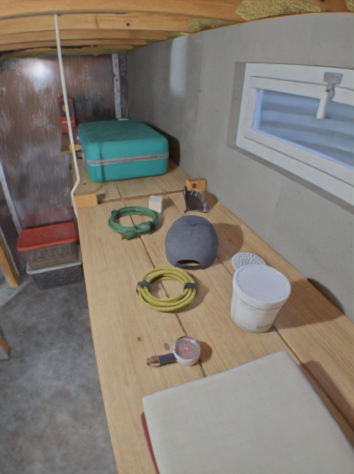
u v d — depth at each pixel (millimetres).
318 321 610
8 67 1969
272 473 320
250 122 921
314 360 524
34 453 1585
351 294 603
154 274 700
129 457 379
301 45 589
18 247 2502
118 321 606
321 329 591
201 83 1103
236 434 367
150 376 498
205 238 739
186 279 687
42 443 1649
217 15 747
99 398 1958
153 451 364
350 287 604
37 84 2124
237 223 991
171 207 1092
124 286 702
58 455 1594
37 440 1662
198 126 1211
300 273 764
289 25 604
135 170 1300
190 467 323
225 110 975
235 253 834
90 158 1201
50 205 2765
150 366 515
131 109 2424
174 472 316
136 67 2012
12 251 2889
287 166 794
